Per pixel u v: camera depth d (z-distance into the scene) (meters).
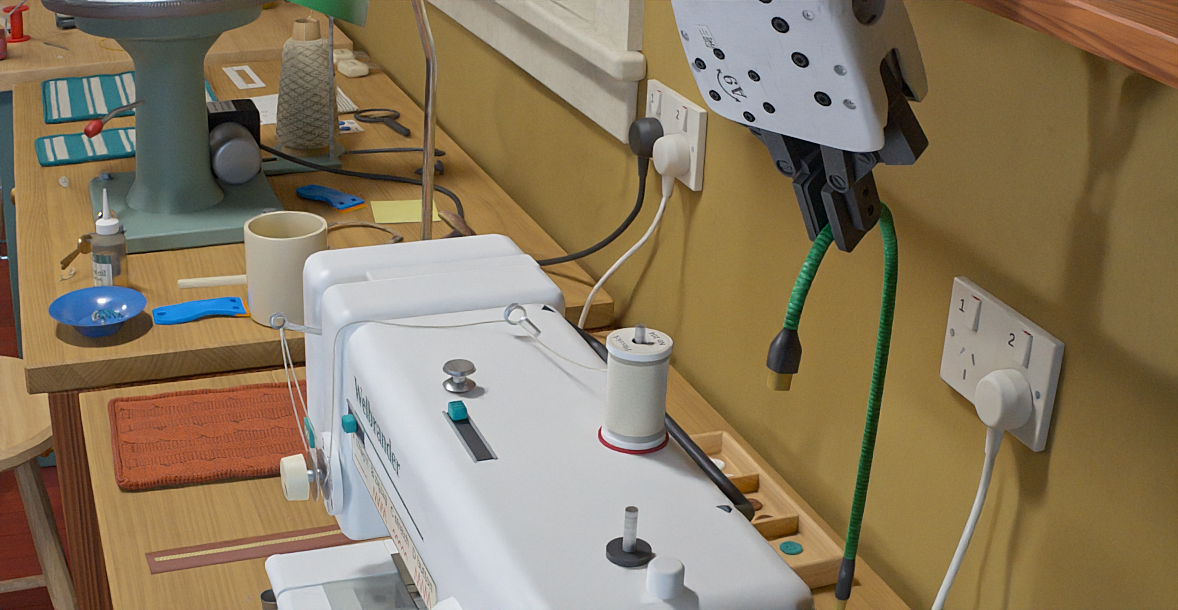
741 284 1.308
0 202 3.625
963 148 0.969
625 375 0.645
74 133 1.998
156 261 1.588
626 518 0.572
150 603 1.021
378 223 1.718
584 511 0.610
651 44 1.429
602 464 0.646
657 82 1.417
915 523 1.076
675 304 1.447
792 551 1.108
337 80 2.306
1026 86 0.894
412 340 0.756
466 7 1.933
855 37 0.581
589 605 0.547
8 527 2.440
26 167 1.880
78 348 1.379
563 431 0.673
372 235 1.681
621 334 0.656
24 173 1.857
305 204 1.770
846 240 0.688
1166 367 0.799
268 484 1.185
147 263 1.582
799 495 1.246
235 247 1.634
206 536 1.108
